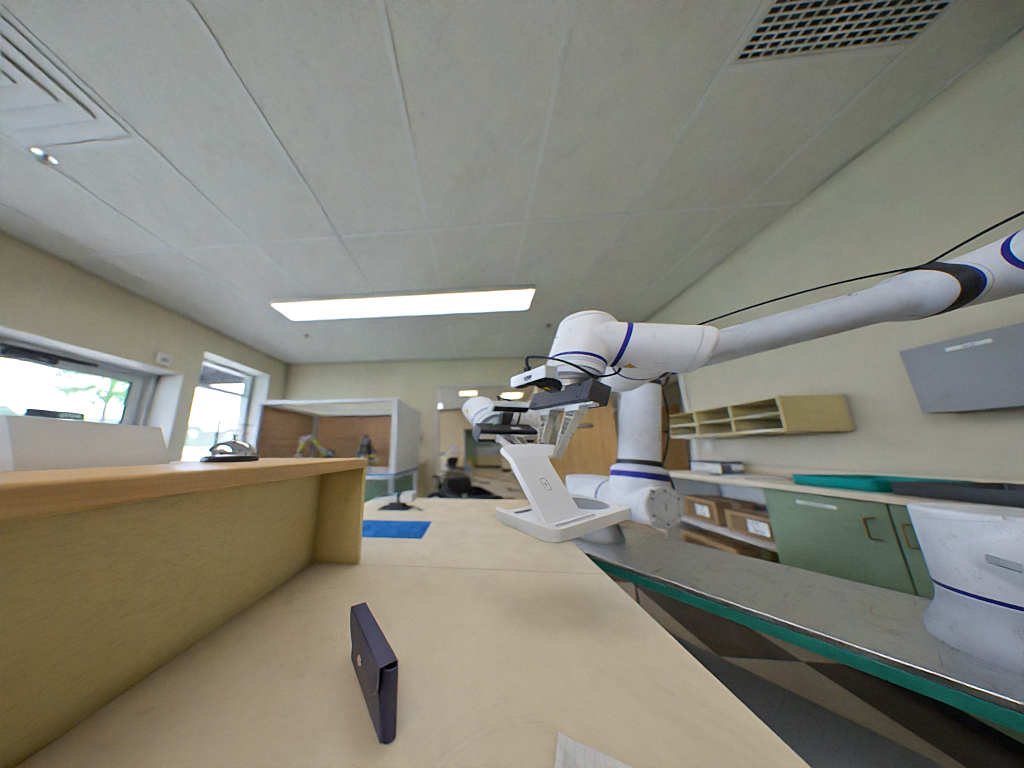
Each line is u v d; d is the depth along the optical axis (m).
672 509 0.755
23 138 1.190
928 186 1.075
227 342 3.236
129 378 2.581
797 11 0.846
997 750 0.729
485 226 1.664
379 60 0.958
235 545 0.443
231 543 0.436
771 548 1.290
